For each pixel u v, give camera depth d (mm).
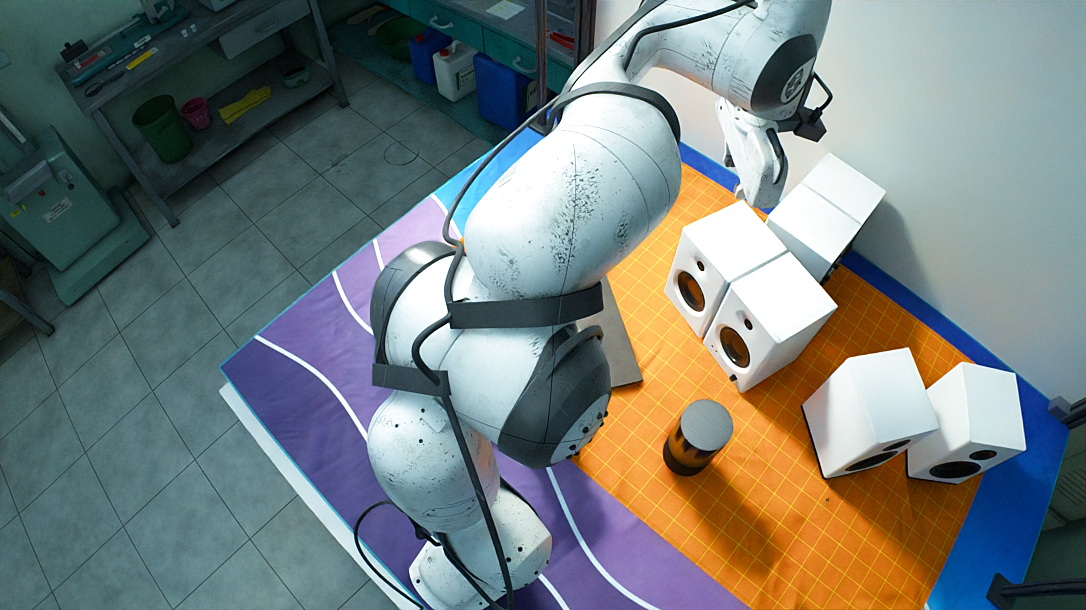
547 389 385
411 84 2706
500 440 404
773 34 481
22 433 1944
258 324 2220
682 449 930
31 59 1916
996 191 928
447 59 2438
